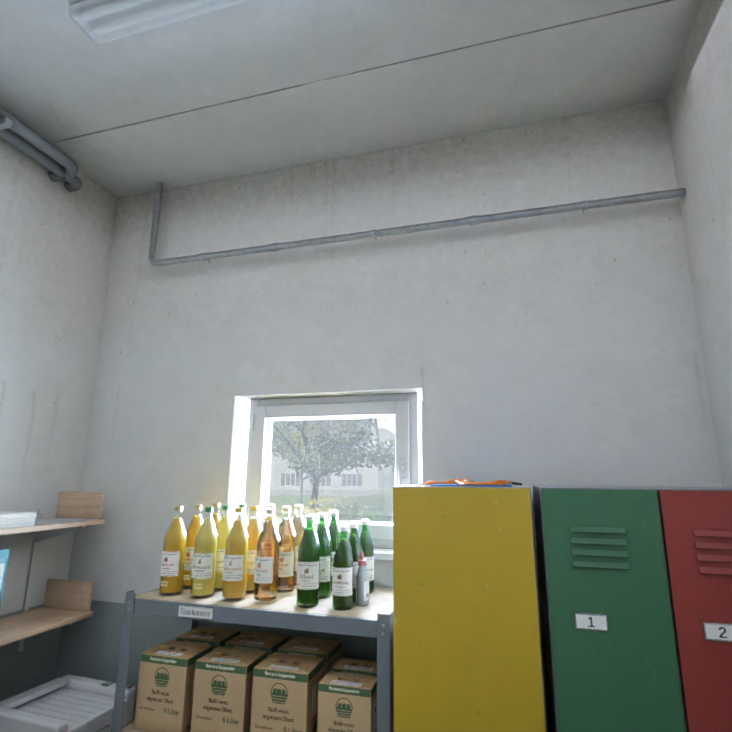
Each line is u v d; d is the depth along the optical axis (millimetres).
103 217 2706
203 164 2518
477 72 1937
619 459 1815
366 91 2035
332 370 2216
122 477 2405
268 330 2355
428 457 2012
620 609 1275
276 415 2315
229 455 2268
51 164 2294
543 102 2088
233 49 1840
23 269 2233
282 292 2379
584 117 2143
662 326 1872
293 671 1564
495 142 2236
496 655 1331
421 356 2114
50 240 2376
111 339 2613
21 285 2219
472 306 2099
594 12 1685
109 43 1818
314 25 1740
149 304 2593
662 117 2047
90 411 2548
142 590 2242
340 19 1717
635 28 1743
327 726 1493
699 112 1722
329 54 1859
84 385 2521
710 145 1650
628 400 1850
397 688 1382
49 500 2294
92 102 2106
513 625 1335
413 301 2179
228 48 1836
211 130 2270
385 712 1422
